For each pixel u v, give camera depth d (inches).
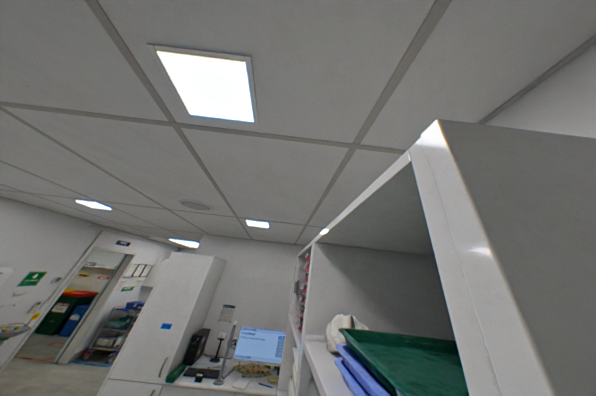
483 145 4.49
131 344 66.18
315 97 20.18
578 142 4.85
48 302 101.50
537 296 2.69
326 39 15.23
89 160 39.33
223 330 88.10
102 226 123.10
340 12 13.61
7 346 89.03
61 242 102.11
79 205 77.88
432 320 17.51
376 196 8.51
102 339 132.14
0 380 97.41
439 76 16.93
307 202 48.25
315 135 25.50
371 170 31.77
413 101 19.43
